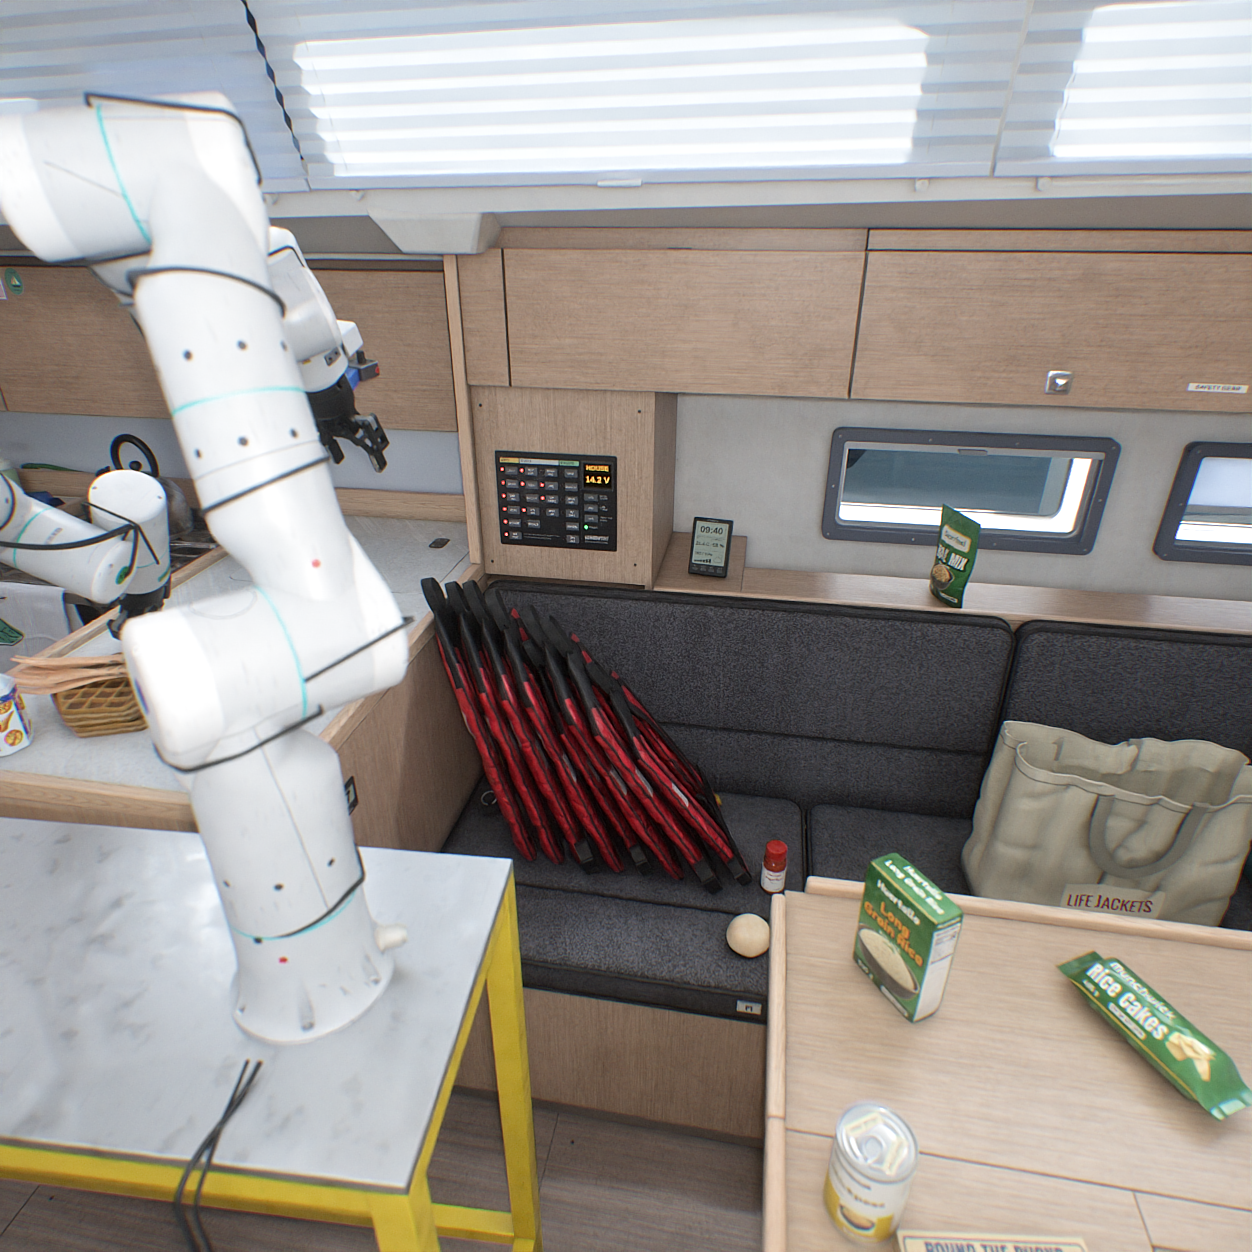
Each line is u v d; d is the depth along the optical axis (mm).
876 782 1779
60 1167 713
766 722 1769
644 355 1527
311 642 653
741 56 1108
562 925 1478
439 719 1620
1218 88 1030
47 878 964
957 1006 1027
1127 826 1347
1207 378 1380
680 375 1532
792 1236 796
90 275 1882
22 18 1254
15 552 1131
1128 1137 882
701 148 1206
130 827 1111
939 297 1397
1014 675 1645
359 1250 1423
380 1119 709
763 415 1946
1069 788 1342
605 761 1394
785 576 1853
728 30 1088
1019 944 1114
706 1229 1452
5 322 1974
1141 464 1845
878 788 1783
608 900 1534
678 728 1818
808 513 2033
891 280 1398
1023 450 1849
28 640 1790
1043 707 1644
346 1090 732
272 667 635
